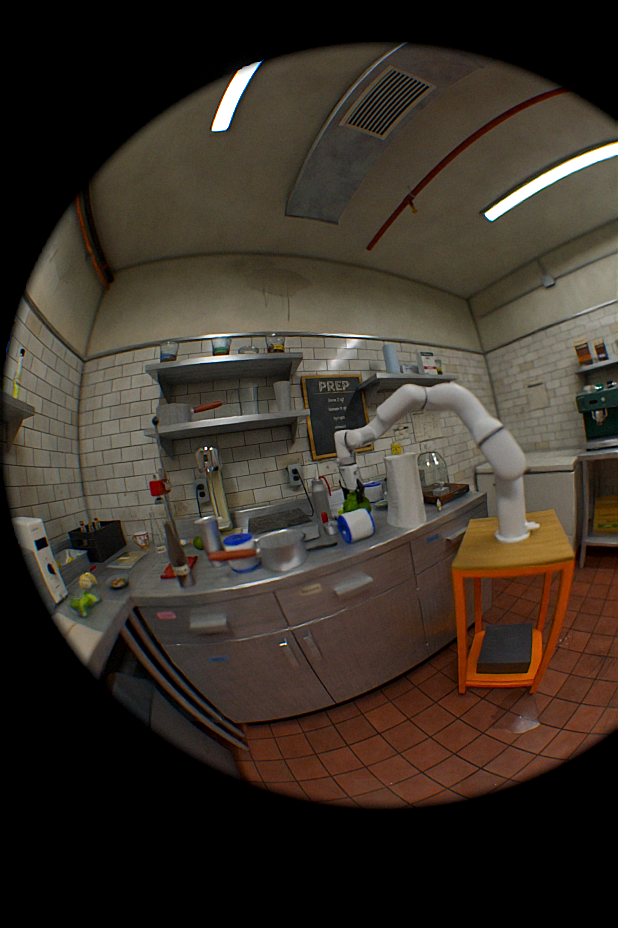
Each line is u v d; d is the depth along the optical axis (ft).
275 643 1.561
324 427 4.403
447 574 2.833
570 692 0.871
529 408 6.631
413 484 2.782
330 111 1.078
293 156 1.874
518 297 6.168
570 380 5.325
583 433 5.143
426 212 3.773
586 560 3.805
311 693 1.505
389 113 1.070
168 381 2.785
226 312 3.644
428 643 2.492
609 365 3.942
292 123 1.153
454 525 3.007
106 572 0.974
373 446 4.969
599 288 3.859
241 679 1.180
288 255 4.453
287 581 1.805
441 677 2.226
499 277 6.478
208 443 2.683
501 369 7.329
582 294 4.375
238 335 3.757
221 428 3.032
